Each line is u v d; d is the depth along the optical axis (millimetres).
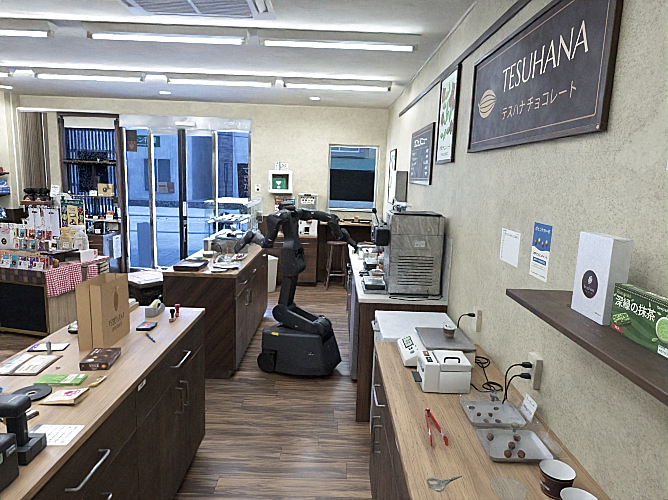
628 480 1185
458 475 1326
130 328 2303
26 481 1164
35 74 4935
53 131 6949
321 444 2896
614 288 1100
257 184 7079
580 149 1472
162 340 2157
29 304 4431
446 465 1371
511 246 2006
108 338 2033
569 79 1529
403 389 1854
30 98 6868
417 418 1633
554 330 1601
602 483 1295
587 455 1374
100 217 7169
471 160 2638
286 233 3855
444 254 3142
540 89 1744
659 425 1082
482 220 2408
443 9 2795
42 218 5141
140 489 1844
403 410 1686
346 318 5479
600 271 1149
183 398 2236
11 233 4848
